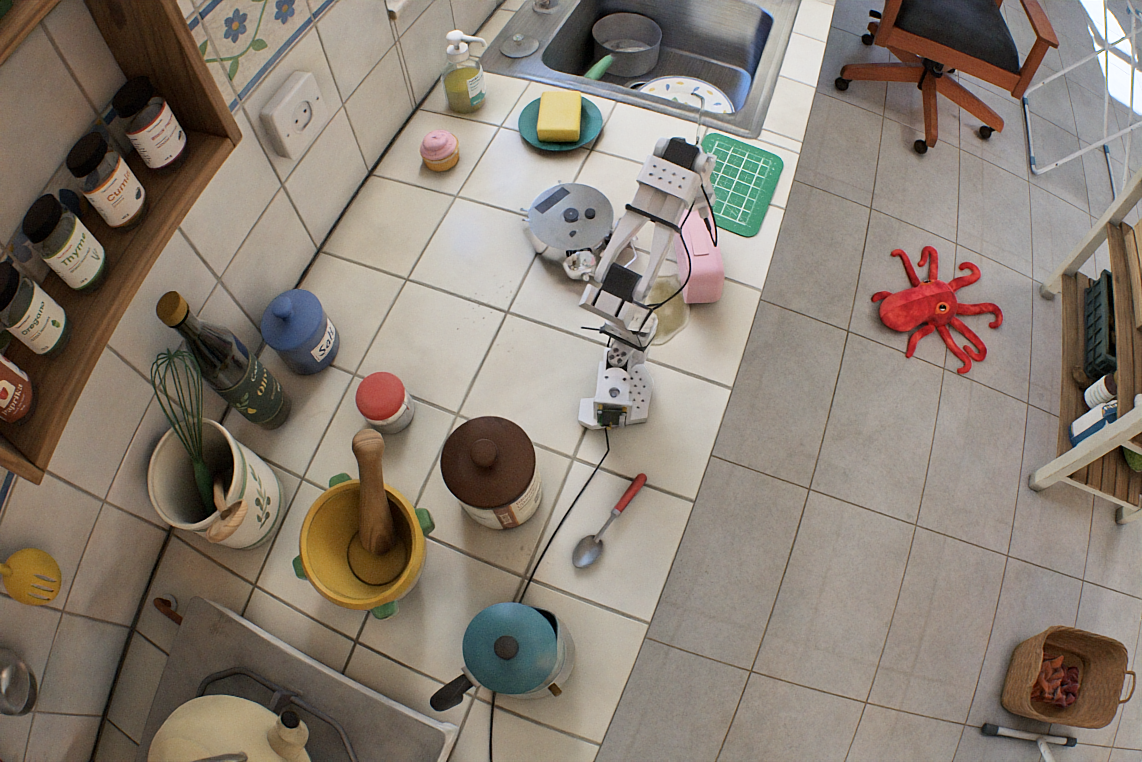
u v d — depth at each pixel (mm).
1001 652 1540
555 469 833
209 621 662
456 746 698
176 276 681
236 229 761
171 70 460
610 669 736
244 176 738
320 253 966
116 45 442
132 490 697
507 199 996
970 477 1751
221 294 776
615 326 784
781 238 2069
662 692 1550
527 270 947
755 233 966
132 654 721
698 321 912
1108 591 1578
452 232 974
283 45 699
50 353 448
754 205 987
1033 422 1813
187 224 669
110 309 462
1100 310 1687
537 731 707
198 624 660
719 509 1736
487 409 865
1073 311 1787
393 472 832
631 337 783
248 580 773
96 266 456
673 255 954
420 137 1054
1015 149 2281
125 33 424
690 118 1058
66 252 417
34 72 377
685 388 874
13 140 386
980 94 2408
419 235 973
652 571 782
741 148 1034
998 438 1795
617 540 798
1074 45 2676
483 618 585
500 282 938
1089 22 2821
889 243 2068
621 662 740
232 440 692
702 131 1052
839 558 1675
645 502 816
